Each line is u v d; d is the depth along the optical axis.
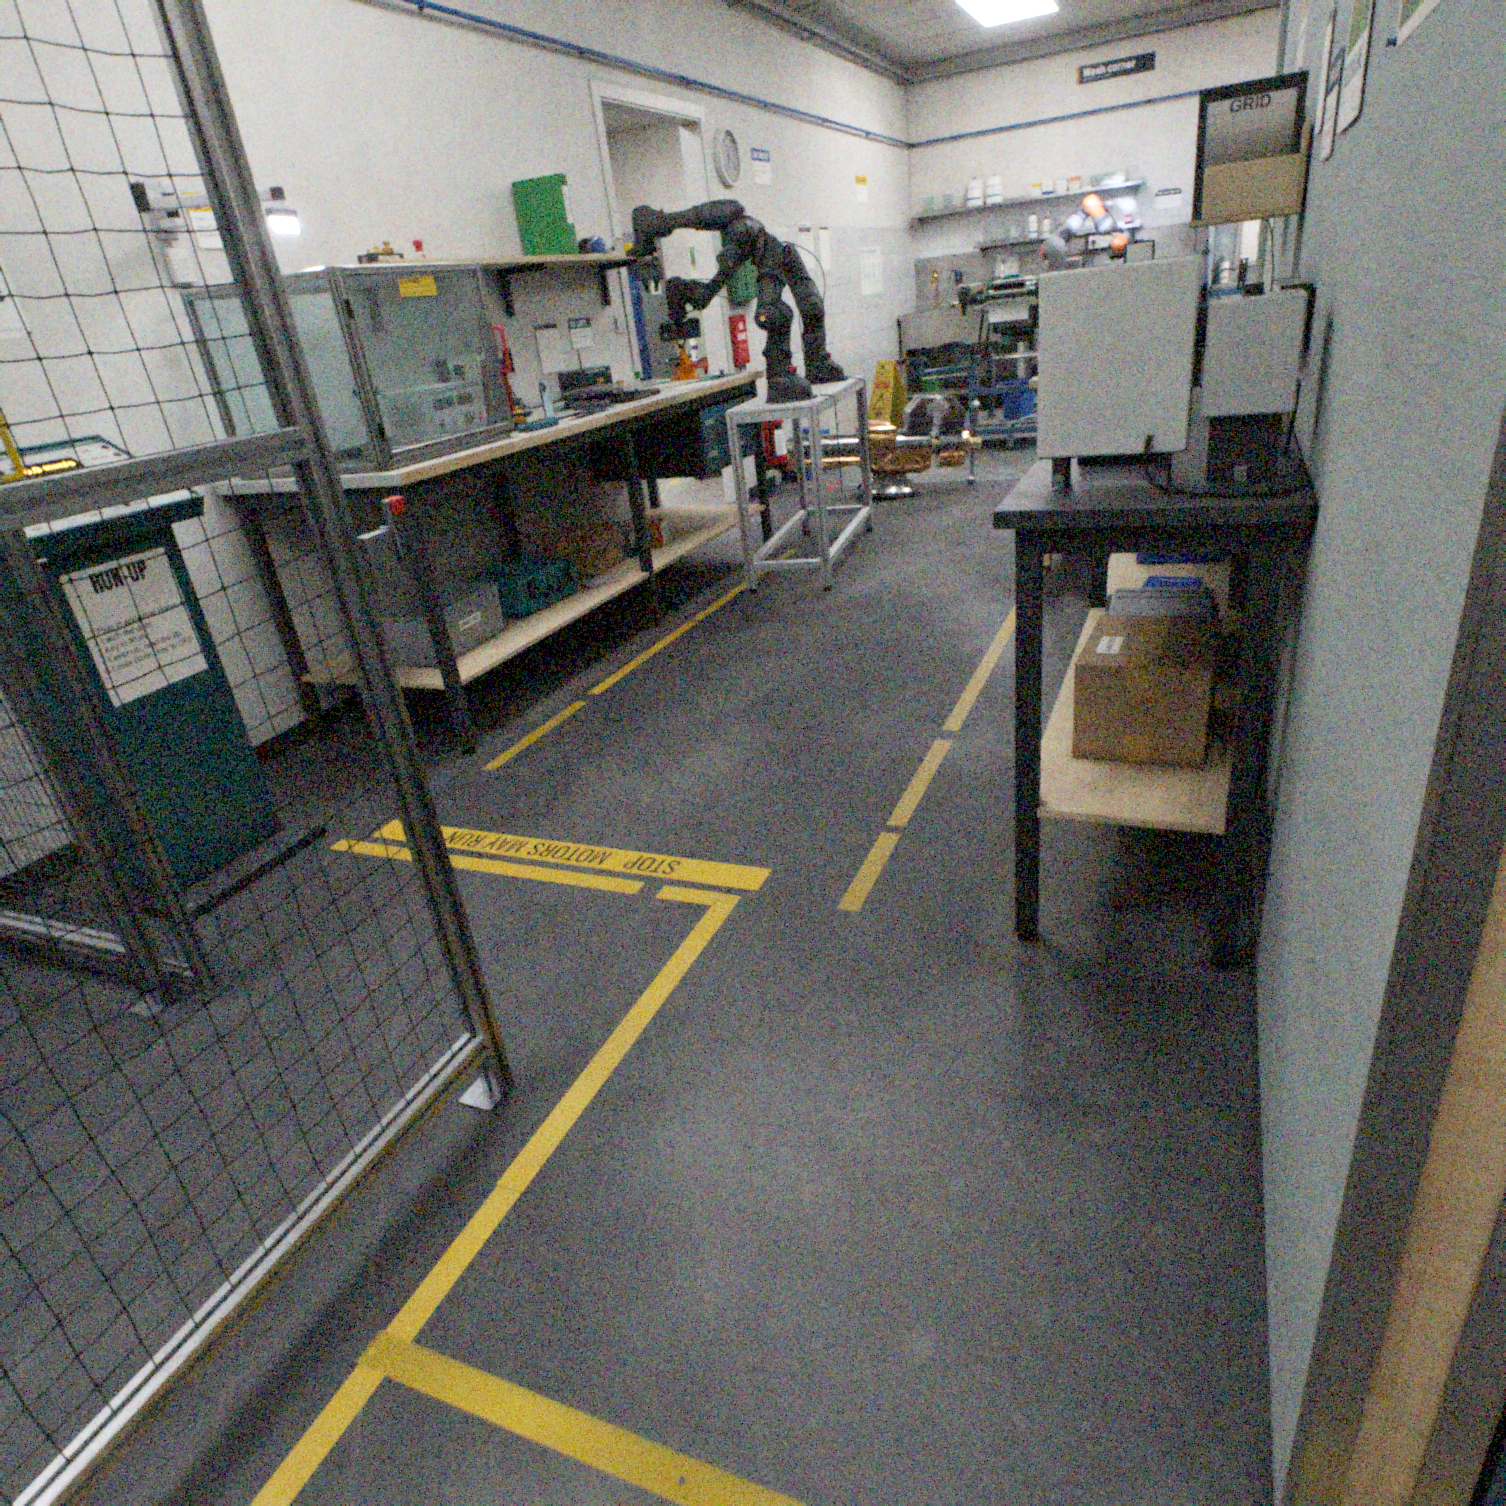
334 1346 1.311
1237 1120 1.474
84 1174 1.650
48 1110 1.807
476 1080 1.747
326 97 3.262
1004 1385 1.164
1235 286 7.983
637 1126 1.603
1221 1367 1.154
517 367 4.255
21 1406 1.286
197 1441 1.217
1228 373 1.474
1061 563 4.284
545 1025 1.862
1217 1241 1.300
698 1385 1.207
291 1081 1.802
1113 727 1.890
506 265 3.891
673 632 4.029
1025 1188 1.409
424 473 2.772
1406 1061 0.671
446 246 3.814
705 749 2.932
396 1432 1.198
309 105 3.205
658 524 4.379
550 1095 1.691
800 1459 1.117
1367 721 0.861
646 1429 1.167
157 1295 1.416
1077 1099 1.547
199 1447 1.209
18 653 1.746
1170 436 1.542
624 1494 1.105
